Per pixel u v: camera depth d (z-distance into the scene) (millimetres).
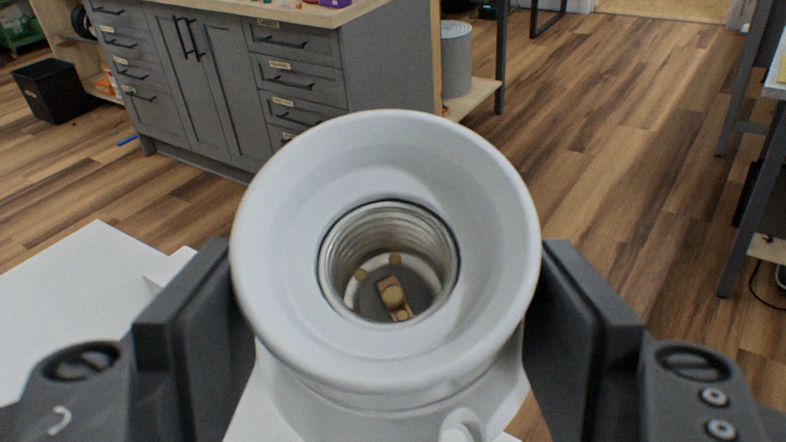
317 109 1908
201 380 87
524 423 1486
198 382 86
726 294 1765
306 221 119
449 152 116
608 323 80
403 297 135
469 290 110
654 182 2339
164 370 80
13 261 2249
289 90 1939
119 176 2745
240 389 110
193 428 85
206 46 2078
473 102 2648
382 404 100
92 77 3633
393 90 1972
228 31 1969
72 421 61
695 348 78
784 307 1737
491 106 3044
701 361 75
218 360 96
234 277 101
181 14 2060
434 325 107
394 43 1893
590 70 3330
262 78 1995
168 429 79
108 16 2362
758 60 2205
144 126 2717
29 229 2428
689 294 1813
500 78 2818
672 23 3870
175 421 82
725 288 1756
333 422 120
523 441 1445
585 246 2045
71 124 3296
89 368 74
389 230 132
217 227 2328
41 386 67
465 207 118
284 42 1765
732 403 65
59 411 63
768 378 1538
